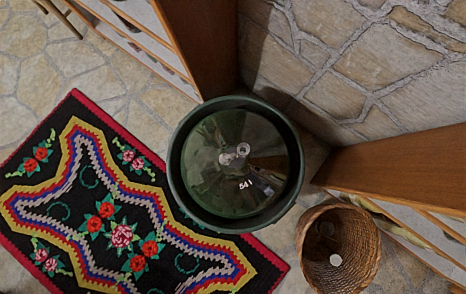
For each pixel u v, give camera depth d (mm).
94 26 1173
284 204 824
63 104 1224
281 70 833
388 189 575
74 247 1123
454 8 341
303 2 506
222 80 965
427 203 444
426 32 398
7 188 1167
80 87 1243
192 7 469
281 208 818
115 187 1161
